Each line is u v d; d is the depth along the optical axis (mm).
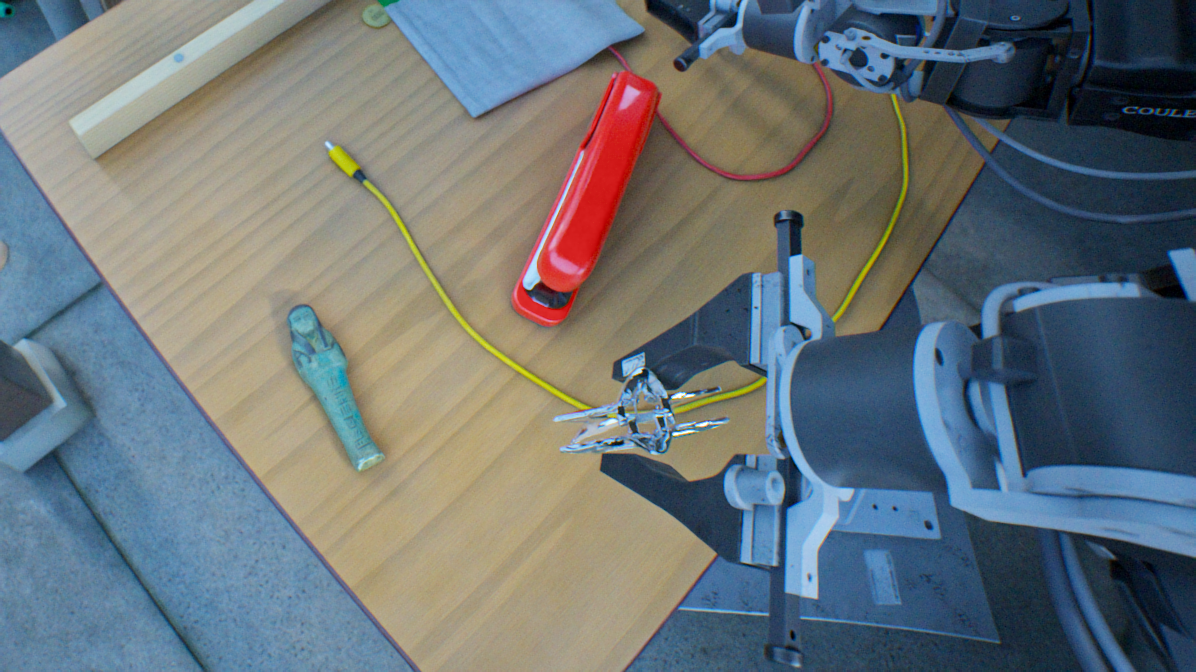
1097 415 165
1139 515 158
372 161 581
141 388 1169
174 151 584
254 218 555
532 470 462
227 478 1098
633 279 530
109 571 1021
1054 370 177
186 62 580
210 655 965
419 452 468
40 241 1300
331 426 477
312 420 479
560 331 511
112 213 556
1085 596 217
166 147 586
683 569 427
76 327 1219
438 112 605
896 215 551
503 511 448
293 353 488
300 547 1047
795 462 238
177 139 590
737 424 474
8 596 996
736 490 247
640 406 482
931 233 547
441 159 582
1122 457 159
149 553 1037
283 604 1004
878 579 620
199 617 991
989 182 1368
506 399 486
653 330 510
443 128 597
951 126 601
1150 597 191
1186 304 165
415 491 455
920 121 604
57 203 559
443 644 407
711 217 556
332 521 446
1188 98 356
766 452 463
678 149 588
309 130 595
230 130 595
